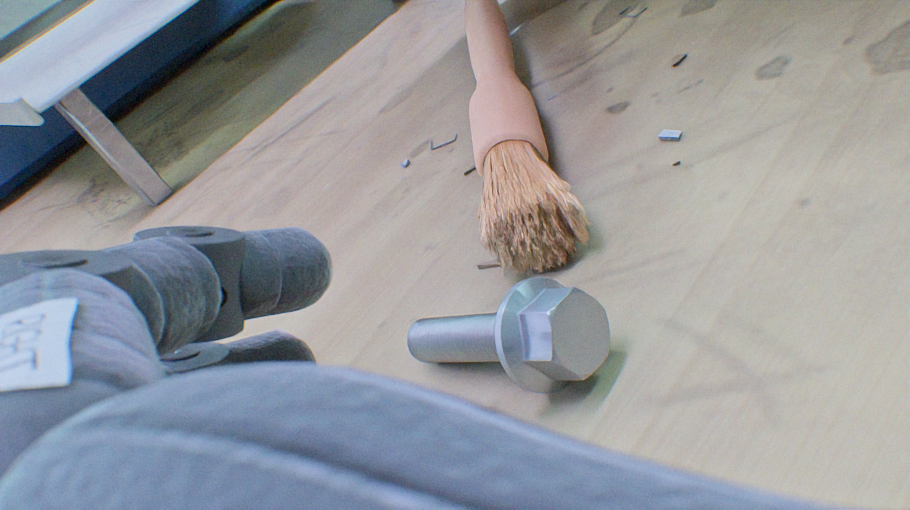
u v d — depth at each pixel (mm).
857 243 176
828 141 207
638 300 194
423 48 399
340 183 321
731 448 152
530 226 208
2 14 739
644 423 165
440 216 266
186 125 484
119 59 557
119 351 65
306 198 325
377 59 418
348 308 249
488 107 260
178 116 508
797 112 222
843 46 236
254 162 384
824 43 242
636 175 234
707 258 194
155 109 548
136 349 71
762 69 246
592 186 240
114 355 64
